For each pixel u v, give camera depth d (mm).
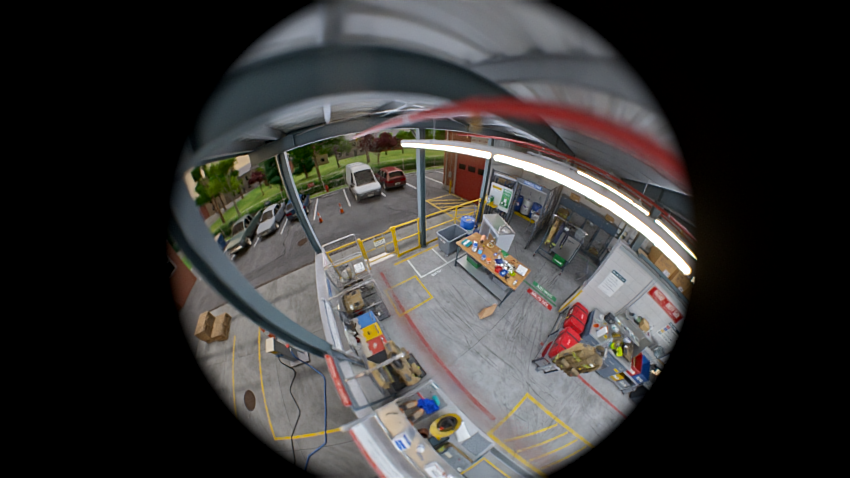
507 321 2823
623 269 1257
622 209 333
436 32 274
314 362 2476
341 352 1213
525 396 1427
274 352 1681
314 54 163
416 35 296
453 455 461
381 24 181
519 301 3203
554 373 1620
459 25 220
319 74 242
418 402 1167
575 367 980
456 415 925
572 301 2399
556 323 2475
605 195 401
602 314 1601
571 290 3217
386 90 441
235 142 572
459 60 572
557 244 4156
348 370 1193
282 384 1521
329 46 158
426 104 2045
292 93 228
